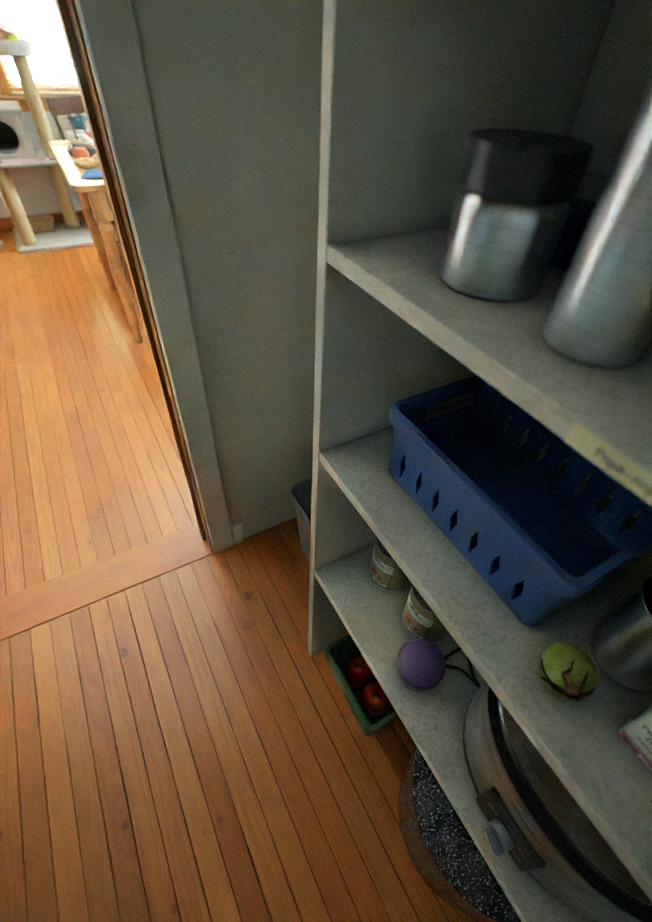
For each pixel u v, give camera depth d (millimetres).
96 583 1357
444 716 732
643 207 250
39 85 3004
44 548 1437
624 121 478
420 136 438
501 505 610
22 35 2807
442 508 549
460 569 539
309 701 1158
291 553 1474
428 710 737
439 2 372
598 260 280
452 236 378
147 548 1454
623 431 266
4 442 1768
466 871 754
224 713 1127
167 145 715
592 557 557
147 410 1955
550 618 500
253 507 1424
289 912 883
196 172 759
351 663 1167
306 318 1062
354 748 1088
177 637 1257
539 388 294
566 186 324
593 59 480
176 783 1020
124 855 929
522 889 589
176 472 1703
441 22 383
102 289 2756
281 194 851
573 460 592
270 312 1003
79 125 3005
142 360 2228
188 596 1347
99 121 676
